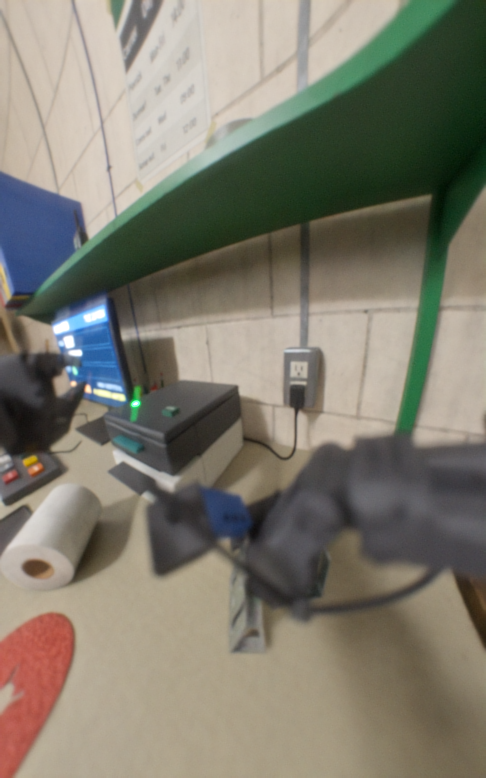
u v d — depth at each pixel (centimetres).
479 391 27.6
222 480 40.6
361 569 22.9
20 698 14.9
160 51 34.2
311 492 8.4
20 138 71.8
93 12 38.9
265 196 24.2
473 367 27.2
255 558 10.4
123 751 12.6
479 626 21.0
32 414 11.3
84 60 44.0
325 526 7.8
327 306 36.2
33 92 58.2
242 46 28.0
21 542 19.8
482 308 24.6
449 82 11.4
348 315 34.8
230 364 52.4
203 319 52.2
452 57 10.5
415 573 21.3
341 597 20.6
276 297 40.6
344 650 16.5
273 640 18.0
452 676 14.0
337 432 43.0
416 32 9.6
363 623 18.1
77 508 26.7
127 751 12.6
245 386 52.1
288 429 49.5
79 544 24.4
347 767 11.5
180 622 19.9
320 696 14.1
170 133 39.3
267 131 14.8
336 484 8.2
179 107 36.3
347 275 32.8
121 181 51.1
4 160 86.1
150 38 34.4
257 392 50.8
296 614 8.3
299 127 14.3
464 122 13.7
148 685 15.4
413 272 27.8
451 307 26.6
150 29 33.9
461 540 5.0
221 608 21.0
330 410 42.3
